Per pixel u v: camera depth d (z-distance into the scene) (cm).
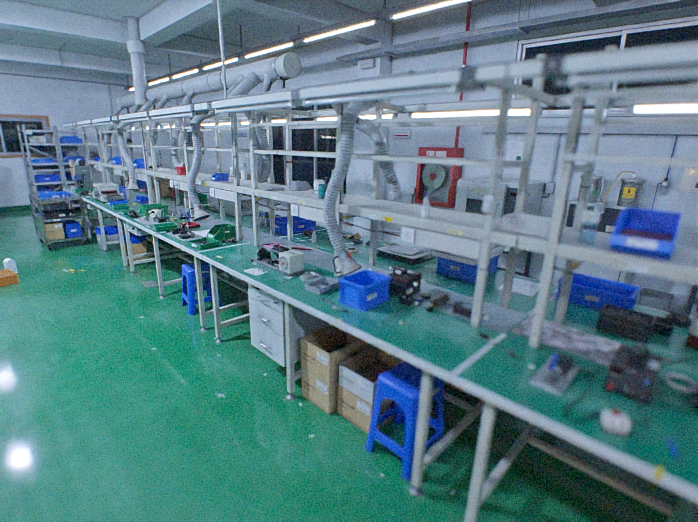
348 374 230.6
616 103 176.1
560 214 156.6
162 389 264.2
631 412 132.1
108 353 306.5
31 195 592.3
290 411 246.7
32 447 208.6
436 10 489.3
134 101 618.2
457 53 489.7
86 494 182.0
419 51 527.5
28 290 428.3
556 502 185.2
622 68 107.9
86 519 169.5
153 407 245.7
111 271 499.5
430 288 247.3
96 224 686.5
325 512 178.2
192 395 259.1
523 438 204.8
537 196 435.4
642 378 134.3
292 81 729.2
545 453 216.2
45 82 883.0
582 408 134.1
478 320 193.6
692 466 108.6
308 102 205.3
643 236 151.3
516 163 185.9
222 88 425.2
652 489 192.4
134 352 309.4
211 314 351.3
